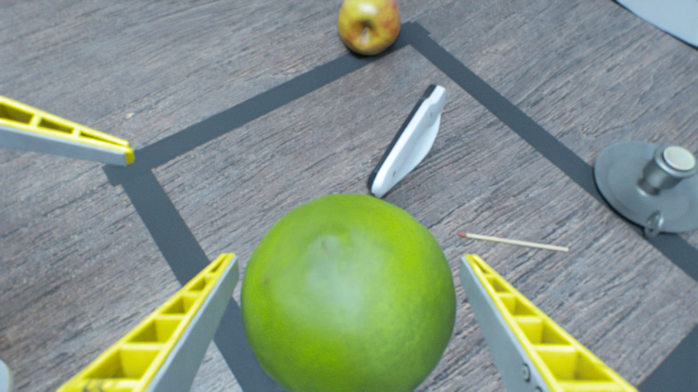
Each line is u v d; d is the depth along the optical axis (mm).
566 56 598
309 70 565
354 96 544
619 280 427
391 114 530
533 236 449
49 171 468
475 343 390
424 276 130
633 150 504
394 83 559
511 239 446
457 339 391
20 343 376
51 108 514
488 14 640
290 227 139
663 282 428
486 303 118
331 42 596
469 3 653
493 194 474
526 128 526
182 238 433
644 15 642
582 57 598
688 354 392
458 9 644
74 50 567
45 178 464
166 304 112
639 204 469
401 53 589
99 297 399
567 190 481
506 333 103
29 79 537
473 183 481
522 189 479
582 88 566
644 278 429
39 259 416
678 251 446
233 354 377
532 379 88
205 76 552
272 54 578
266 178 474
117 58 563
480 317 123
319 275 124
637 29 633
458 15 637
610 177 487
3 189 455
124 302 397
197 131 505
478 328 397
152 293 403
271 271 130
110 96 528
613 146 501
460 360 381
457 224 453
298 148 498
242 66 564
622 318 407
